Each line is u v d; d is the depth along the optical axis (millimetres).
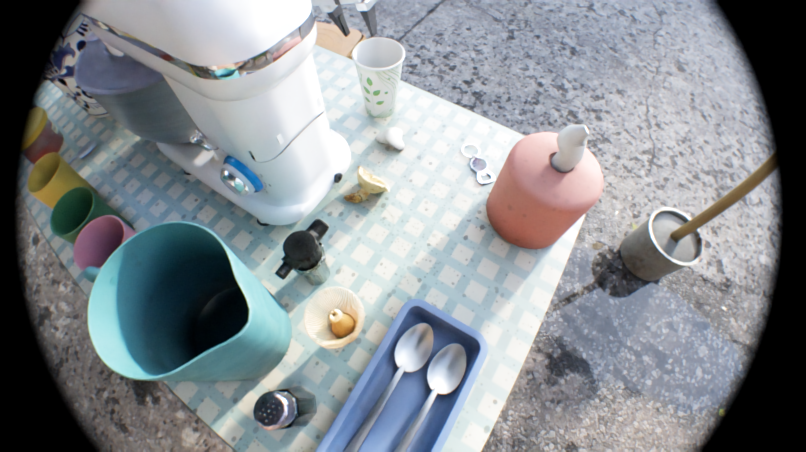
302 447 343
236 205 488
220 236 463
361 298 424
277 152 353
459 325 386
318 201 458
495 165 527
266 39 245
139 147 542
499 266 447
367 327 407
